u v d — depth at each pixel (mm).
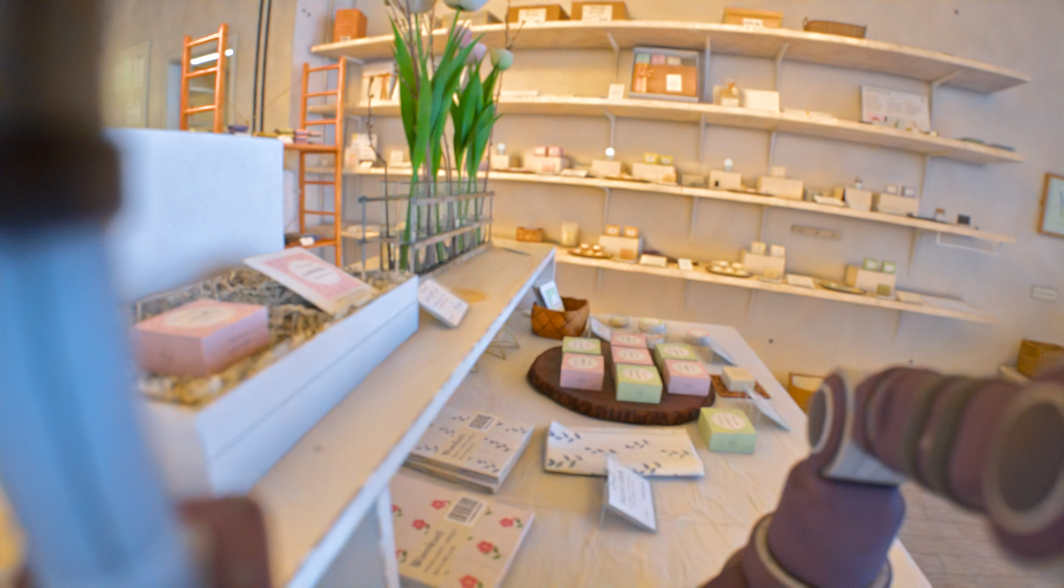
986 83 1779
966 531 1340
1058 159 1834
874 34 2090
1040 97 1805
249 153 528
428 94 696
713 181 2378
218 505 91
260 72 2767
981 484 111
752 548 289
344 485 266
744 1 2285
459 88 987
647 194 2699
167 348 281
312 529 224
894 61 1896
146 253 385
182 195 426
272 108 2785
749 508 552
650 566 456
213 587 69
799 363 2602
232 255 521
